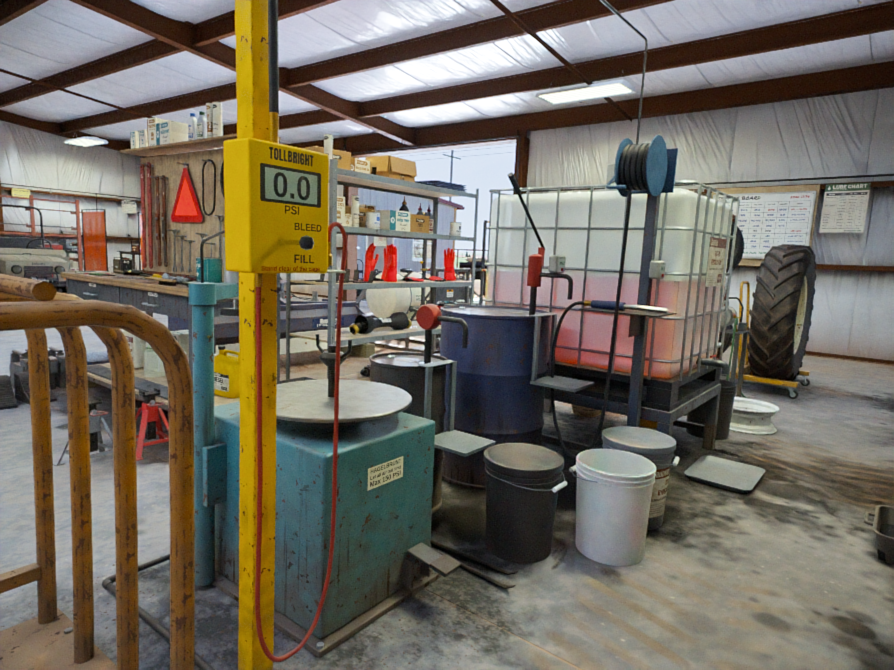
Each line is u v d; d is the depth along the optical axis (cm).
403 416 206.1
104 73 968.6
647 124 906.6
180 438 121.2
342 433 184.2
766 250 800.8
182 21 790.1
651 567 225.0
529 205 332.9
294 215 122.3
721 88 821.9
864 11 607.4
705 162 860.1
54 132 1462.7
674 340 292.6
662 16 638.8
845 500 301.1
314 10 705.1
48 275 909.9
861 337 764.2
